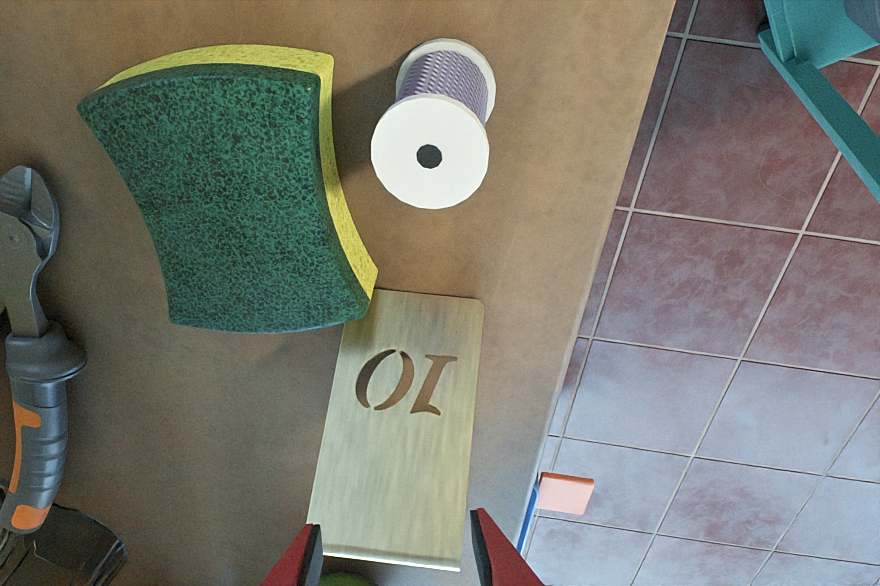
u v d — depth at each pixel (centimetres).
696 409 131.0
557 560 164.0
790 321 117.0
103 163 24.3
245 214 21.7
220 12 20.8
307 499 34.6
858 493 140.1
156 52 21.8
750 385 126.1
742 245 109.4
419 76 19.0
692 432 134.6
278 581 16.4
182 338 28.9
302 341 28.3
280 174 20.7
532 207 23.6
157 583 40.9
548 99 21.3
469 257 25.0
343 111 22.2
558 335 26.8
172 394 31.0
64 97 23.0
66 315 28.8
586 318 121.0
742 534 151.3
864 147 62.0
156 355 29.7
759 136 98.9
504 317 26.5
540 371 28.0
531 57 20.7
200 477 34.4
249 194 21.2
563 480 123.0
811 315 115.9
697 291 115.3
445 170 18.1
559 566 165.3
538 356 27.5
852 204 103.5
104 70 22.3
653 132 100.2
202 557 38.7
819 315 115.7
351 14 20.5
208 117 19.9
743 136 99.1
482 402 29.3
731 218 106.9
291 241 22.1
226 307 24.0
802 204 104.3
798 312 115.8
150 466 34.3
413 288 26.1
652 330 121.0
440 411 24.2
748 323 118.1
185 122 20.0
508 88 21.3
